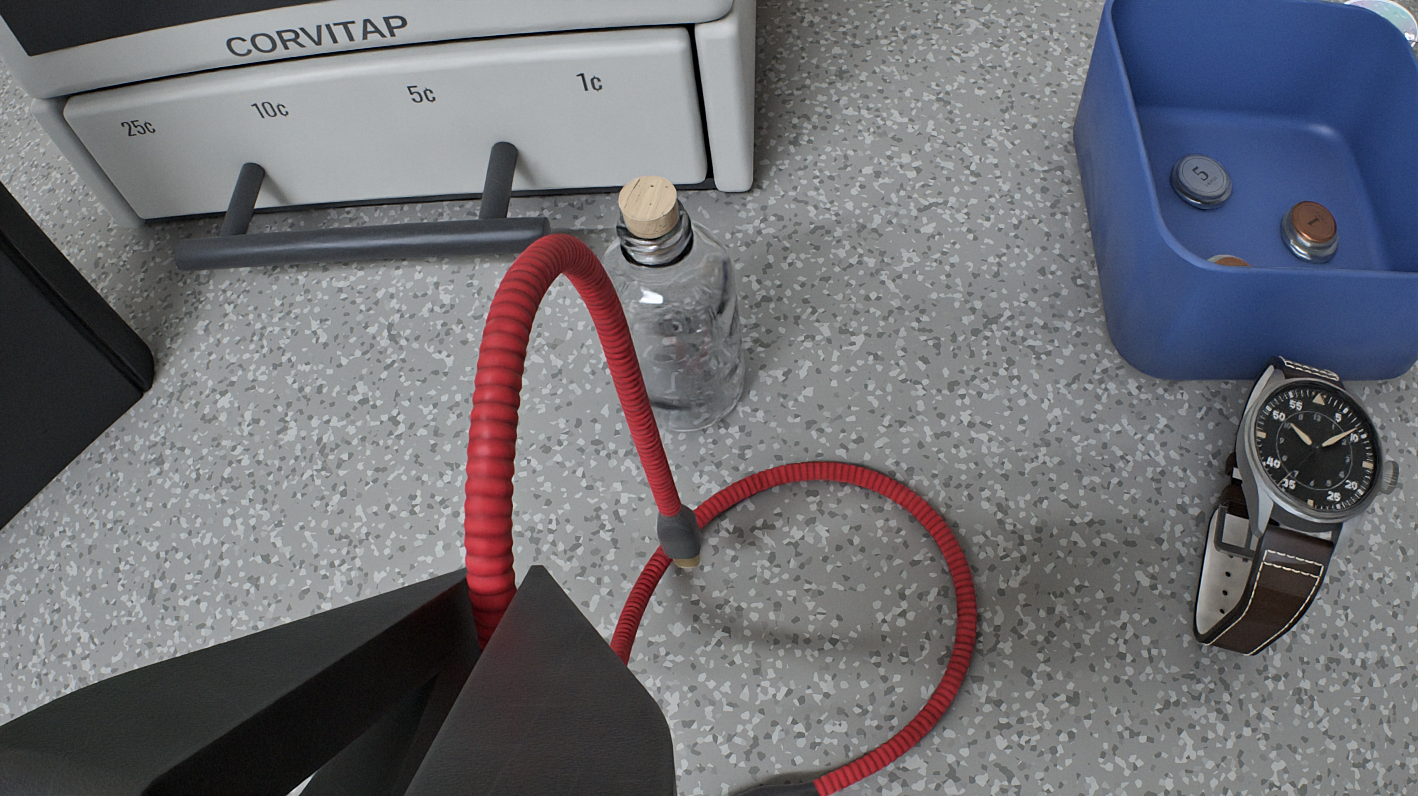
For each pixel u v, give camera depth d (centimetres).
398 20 32.0
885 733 31.3
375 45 33.1
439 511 35.7
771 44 44.0
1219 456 34.2
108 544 36.1
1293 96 38.6
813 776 30.9
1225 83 38.5
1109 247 35.4
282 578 35.0
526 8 31.6
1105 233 35.9
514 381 13.4
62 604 35.2
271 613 34.5
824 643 32.7
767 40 44.1
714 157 37.9
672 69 33.6
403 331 39.0
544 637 10.9
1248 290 30.0
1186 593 32.3
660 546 33.0
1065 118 41.1
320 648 10.5
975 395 36.0
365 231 35.5
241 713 8.7
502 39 33.6
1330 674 30.5
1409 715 29.6
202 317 40.3
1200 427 34.7
